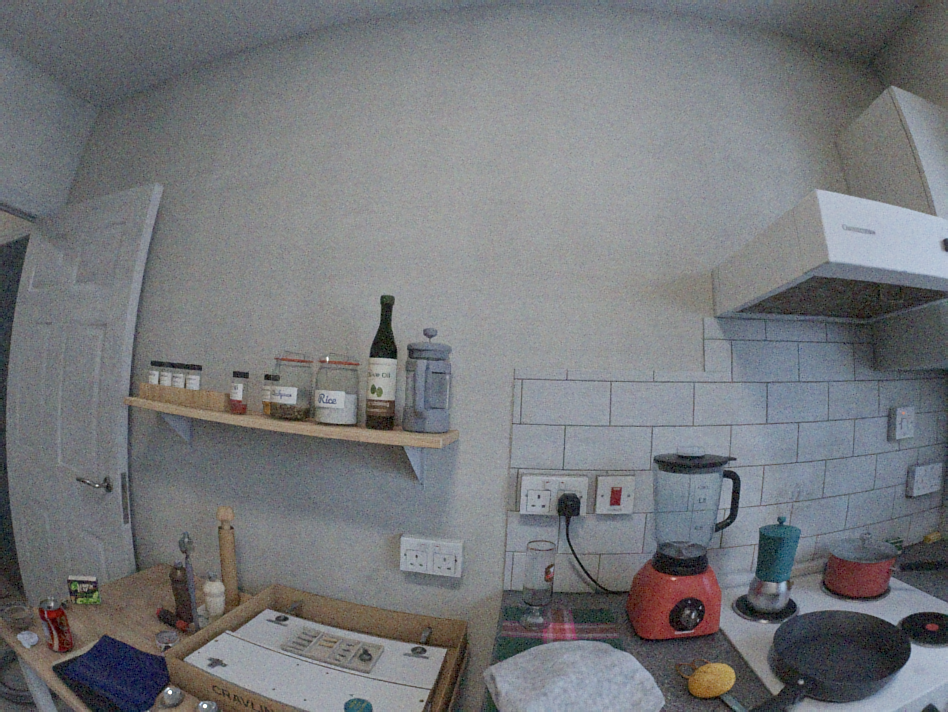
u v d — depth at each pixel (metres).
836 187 0.915
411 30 1.169
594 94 1.048
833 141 0.933
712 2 0.974
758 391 0.878
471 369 0.984
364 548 0.953
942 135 0.580
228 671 0.536
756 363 0.888
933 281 0.458
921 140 0.591
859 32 0.840
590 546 0.882
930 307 0.615
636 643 0.623
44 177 1.192
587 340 0.958
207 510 1.024
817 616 0.507
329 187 1.109
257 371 1.058
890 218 0.463
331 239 1.082
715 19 1.042
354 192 1.094
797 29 0.957
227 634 0.657
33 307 1.102
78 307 1.061
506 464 0.942
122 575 0.911
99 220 1.102
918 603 0.447
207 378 1.079
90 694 0.353
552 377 0.951
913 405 0.789
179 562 0.763
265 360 1.059
